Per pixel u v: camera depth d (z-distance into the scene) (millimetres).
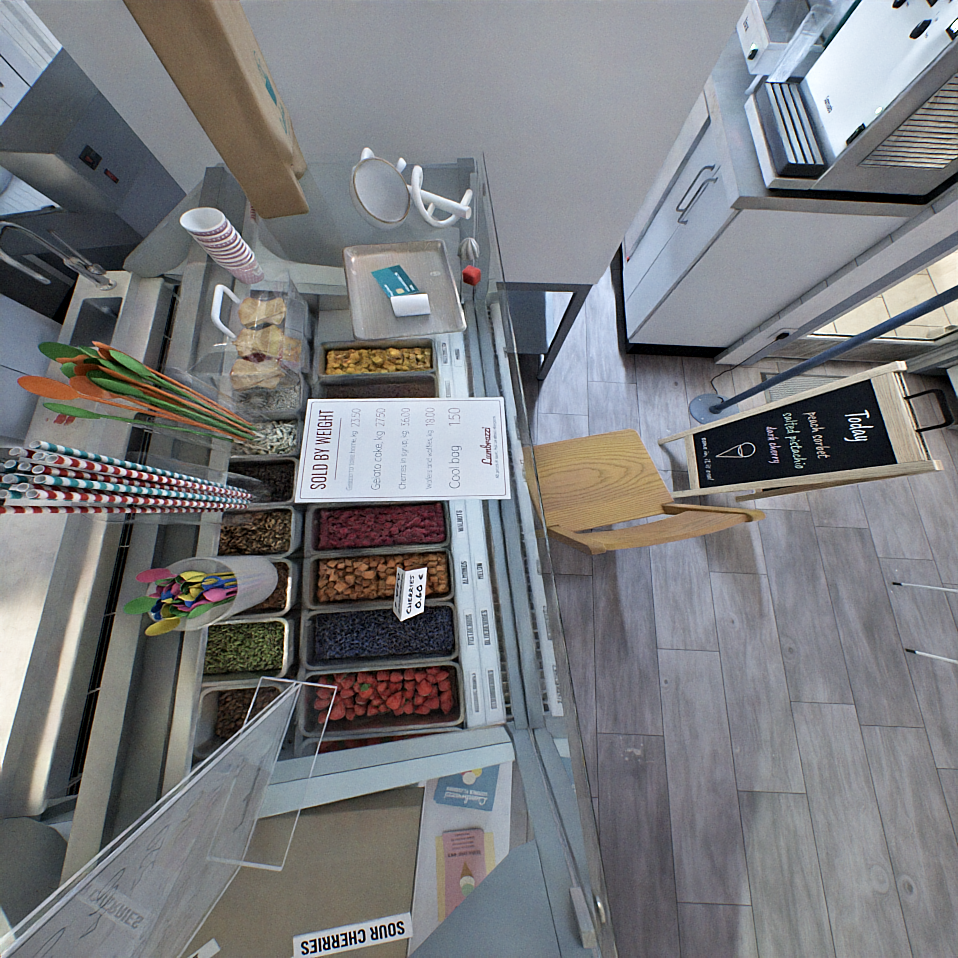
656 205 1510
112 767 324
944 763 1315
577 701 1355
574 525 1059
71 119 881
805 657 1420
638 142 685
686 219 1299
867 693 1383
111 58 577
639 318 1627
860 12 865
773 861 1214
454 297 490
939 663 1423
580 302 1182
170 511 328
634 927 1153
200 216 428
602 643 1422
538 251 957
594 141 685
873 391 932
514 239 919
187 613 277
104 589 621
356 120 658
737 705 1361
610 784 1274
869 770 1303
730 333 1644
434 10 516
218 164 600
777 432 1159
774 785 1283
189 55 361
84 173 899
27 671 540
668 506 1054
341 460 420
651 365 1850
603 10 513
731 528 1582
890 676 1404
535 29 534
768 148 981
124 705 339
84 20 534
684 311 1502
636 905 1171
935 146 850
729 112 1110
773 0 1088
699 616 1461
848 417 976
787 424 1132
